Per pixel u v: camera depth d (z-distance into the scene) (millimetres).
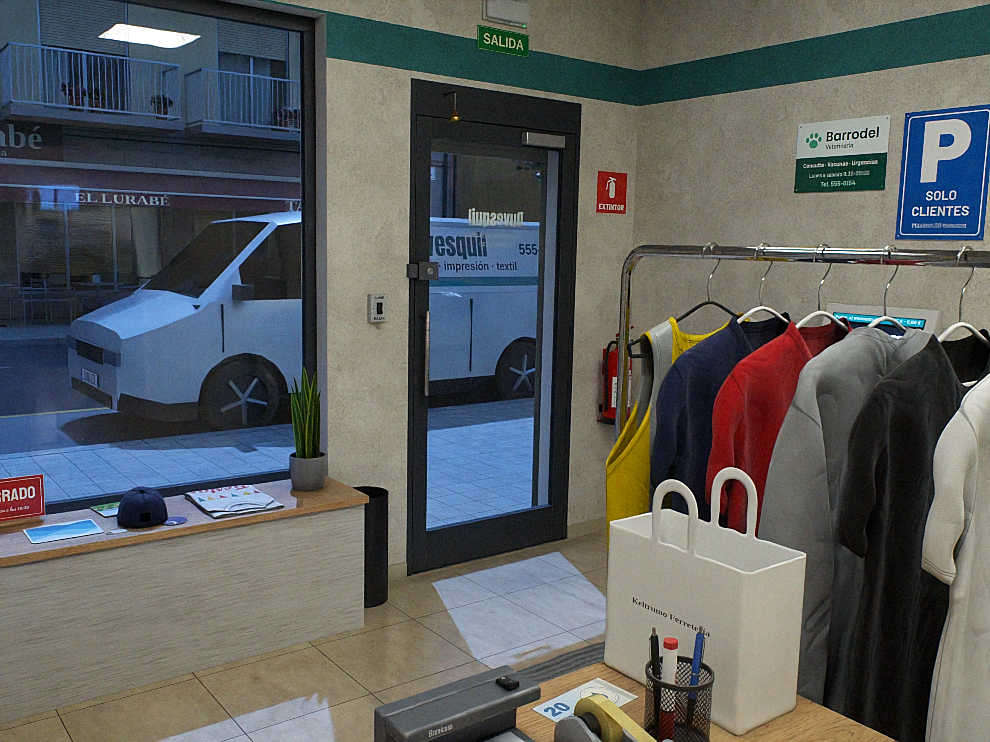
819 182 3915
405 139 3921
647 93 4679
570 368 4672
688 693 1111
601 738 1055
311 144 3769
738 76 4221
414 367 4094
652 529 1220
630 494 1578
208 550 3213
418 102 3937
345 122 3741
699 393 1488
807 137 3947
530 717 1162
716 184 4363
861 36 3724
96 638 3014
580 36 4440
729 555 1272
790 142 4023
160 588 3125
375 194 3866
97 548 2961
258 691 3109
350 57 3719
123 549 3032
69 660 2970
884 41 3647
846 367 1311
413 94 3918
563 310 4593
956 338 3494
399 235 3962
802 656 1307
